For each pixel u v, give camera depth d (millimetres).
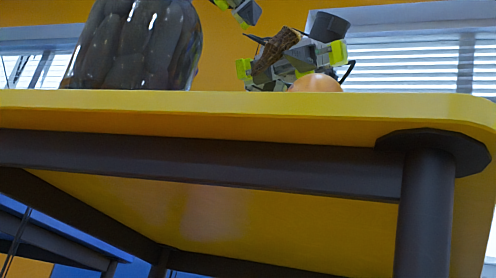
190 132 479
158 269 1094
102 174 516
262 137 452
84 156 527
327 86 466
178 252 1109
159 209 803
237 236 857
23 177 755
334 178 416
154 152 497
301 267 979
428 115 361
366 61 2511
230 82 2534
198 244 1006
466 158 391
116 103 478
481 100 359
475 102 358
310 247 806
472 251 623
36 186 778
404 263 358
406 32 2480
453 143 373
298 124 411
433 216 365
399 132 380
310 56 673
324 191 415
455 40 2443
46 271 2327
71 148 539
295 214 655
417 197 374
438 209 367
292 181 429
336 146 429
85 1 3263
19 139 574
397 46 2489
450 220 373
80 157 528
